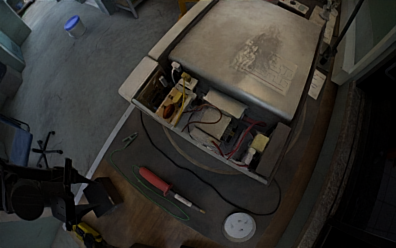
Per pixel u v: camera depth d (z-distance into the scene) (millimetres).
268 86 321
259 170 256
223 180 505
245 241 413
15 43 1879
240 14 407
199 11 394
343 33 522
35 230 583
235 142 500
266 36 376
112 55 1813
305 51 361
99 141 1373
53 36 2059
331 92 646
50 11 2477
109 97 1577
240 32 379
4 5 1279
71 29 1783
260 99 311
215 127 333
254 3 429
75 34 1907
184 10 1825
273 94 315
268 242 412
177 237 416
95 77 1680
